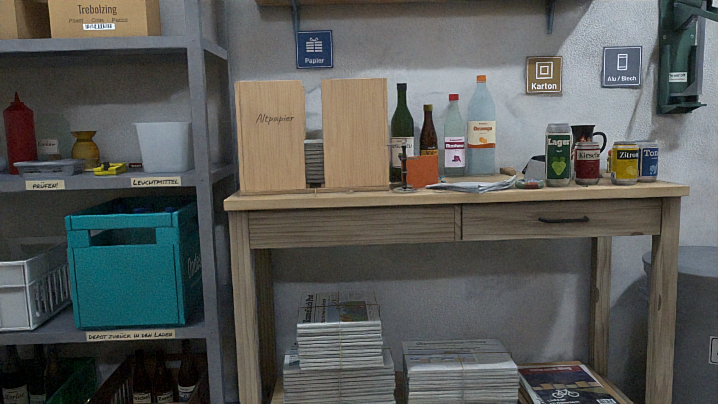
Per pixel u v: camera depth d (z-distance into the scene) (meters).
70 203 2.063
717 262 1.806
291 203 1.565
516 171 2.087
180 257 1.662
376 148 1.647
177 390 2.106
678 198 1.621
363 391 1.788
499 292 2.140
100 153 2.041
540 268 2.134
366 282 2.124
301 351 1.721
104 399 1.856
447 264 2.125
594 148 1.638
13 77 1.995
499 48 2.022
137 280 1.665
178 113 2.031
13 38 1.657
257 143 1.625
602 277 2.067
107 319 1.678
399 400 1.925
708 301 1.746
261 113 1.615
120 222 1.641
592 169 1.645
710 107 2.072
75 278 1.661
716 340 1.754
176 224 1.646
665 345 1.679
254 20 1.992
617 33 2.023
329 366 1.727
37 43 1.571
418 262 2.117
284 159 1.636
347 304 1.892
